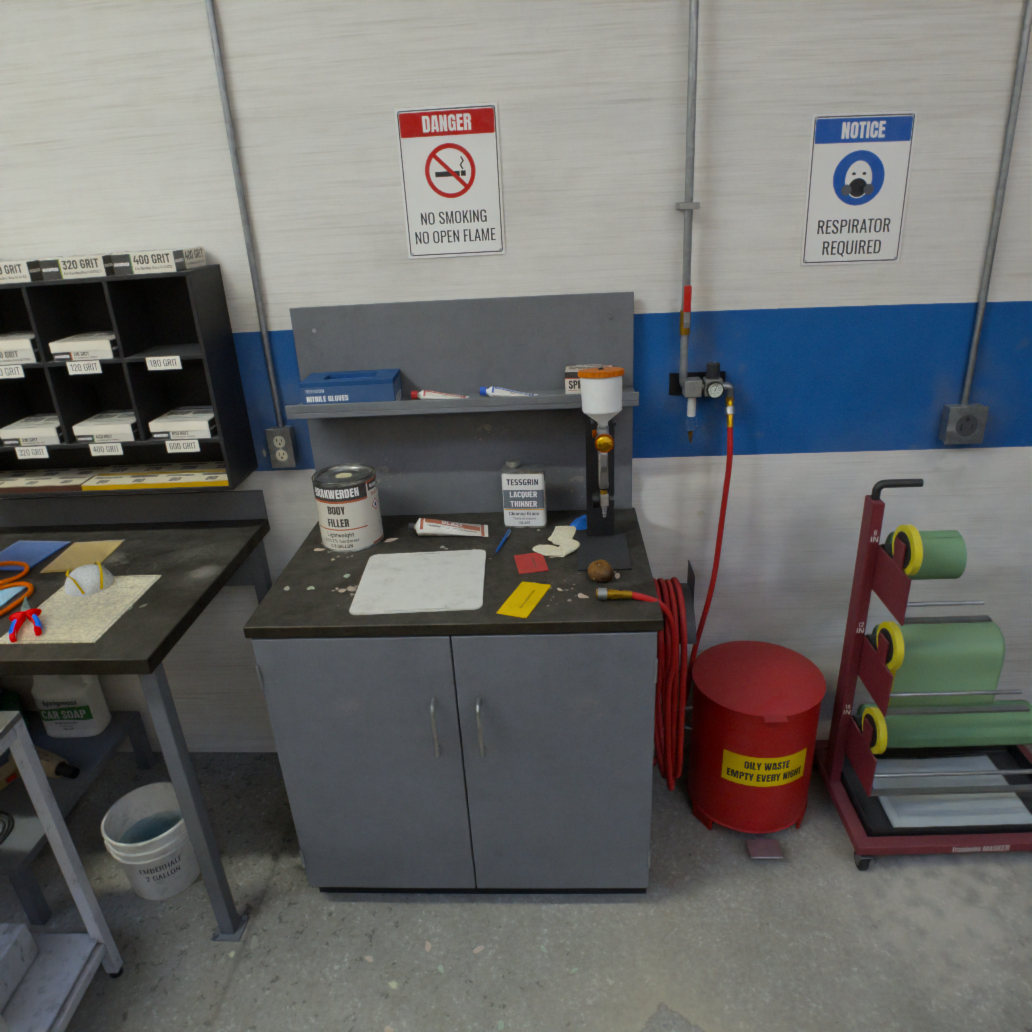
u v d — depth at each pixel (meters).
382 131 1.812
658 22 1.694
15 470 2.192
